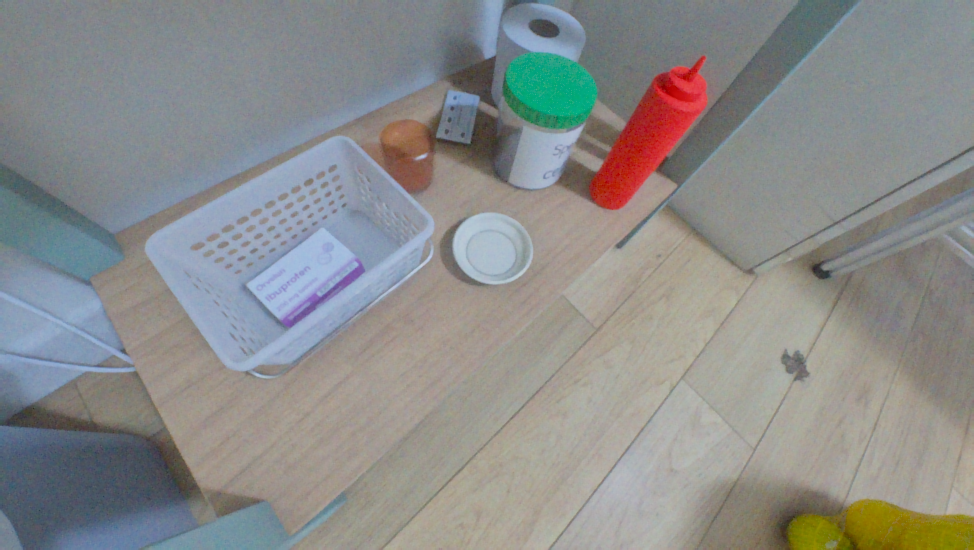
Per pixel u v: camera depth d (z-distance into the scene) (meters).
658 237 0.679
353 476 0.289
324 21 0.362
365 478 0.447
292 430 0.297
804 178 0.509
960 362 0.652
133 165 0.335
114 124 0.301
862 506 0.437
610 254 0.647
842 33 0.395
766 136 0.515
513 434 0.493
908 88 0.380
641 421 0.524
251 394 0.305
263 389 0.308
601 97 0.687
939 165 0.401
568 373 0.541
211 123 0.358
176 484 0.412
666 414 0.534
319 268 0.338
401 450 0.466
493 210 0.424
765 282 0.669
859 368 0.615
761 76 0.344
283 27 0.340
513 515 0.451
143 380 0.297
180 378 0.302
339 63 0.408
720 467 0.510
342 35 0.386
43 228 0.272
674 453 0.511
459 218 0.413
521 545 0.438
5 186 0.239
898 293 0.705
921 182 0.417
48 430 0.320
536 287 0.388
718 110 0.392
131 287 0.329
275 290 0.323
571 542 0.446
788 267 0.693
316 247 0.347
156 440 0.432
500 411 0.504
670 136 0.335
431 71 0.515
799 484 0.515
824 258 0.717
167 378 0.301
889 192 0.444
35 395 0.423
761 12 0.439
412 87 0.513
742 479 0.507
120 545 0.295
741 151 0.553
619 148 0.379
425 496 0.447
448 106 0.482
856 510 0.442
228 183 0.391
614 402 0.531
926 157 0.400
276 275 0.329
